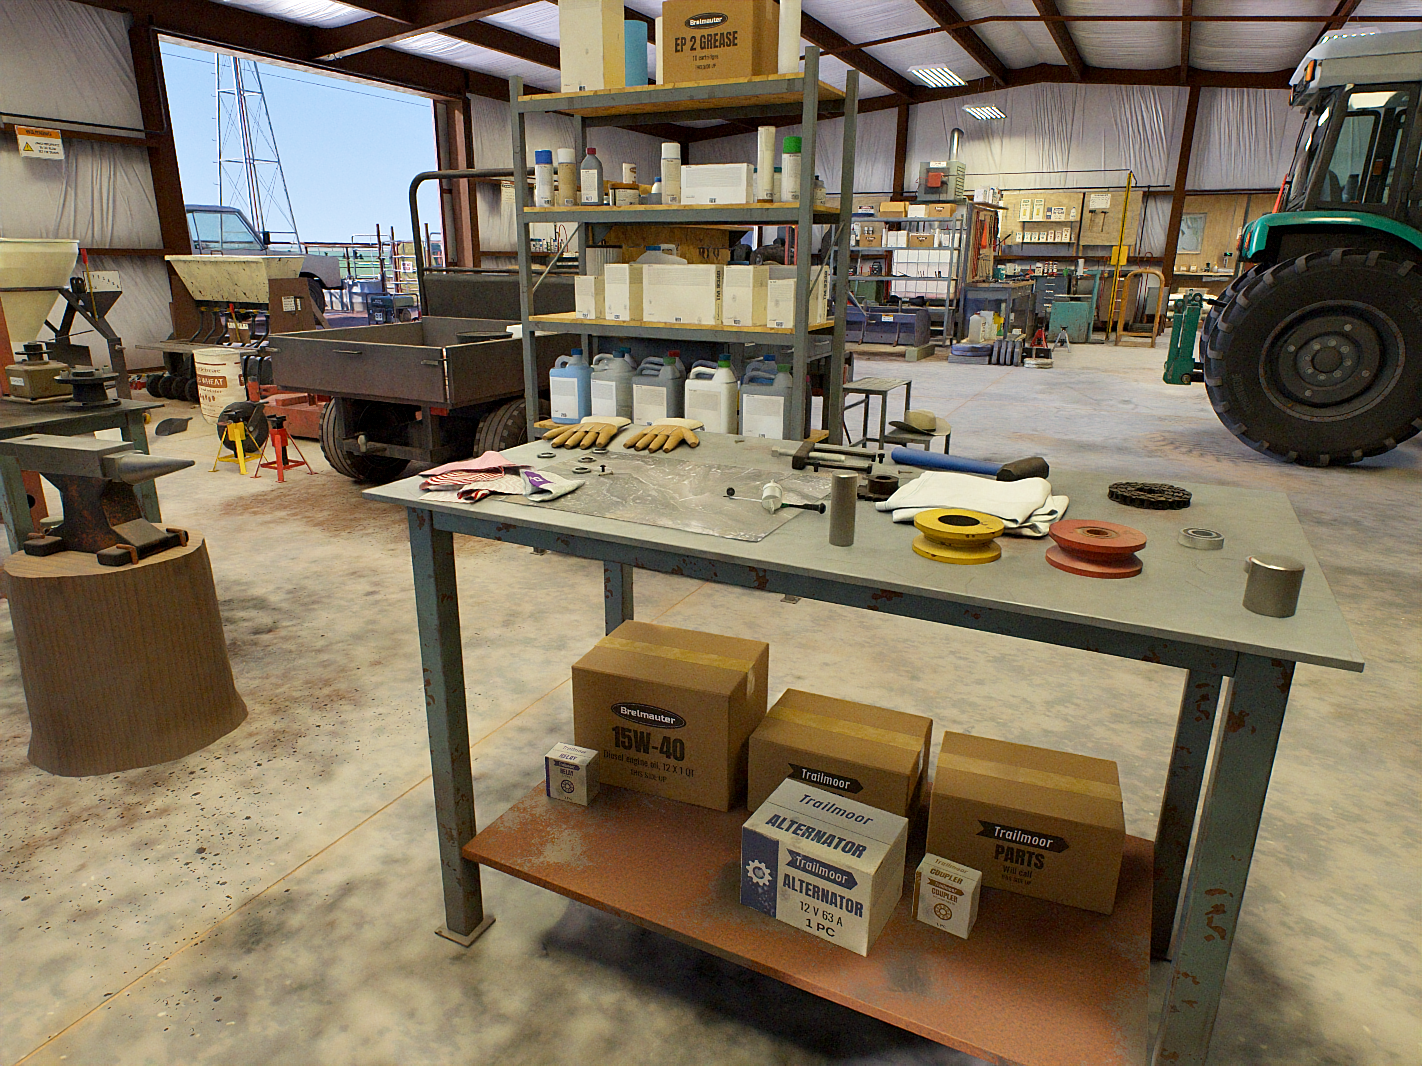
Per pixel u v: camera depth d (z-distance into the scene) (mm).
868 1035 1448
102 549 2168
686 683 1659
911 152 16028
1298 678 2689
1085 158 14811
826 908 1362
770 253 15485
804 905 1383
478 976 1560
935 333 14359
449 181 12693
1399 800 2087
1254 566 938
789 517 1265
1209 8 10289
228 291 7425
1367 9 9710
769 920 1419
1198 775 1510
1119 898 1473
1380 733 2381
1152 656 962
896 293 13759
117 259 8698
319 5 9114
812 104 2751
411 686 2596
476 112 12718
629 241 4058
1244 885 977
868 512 1297
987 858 1482
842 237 3217
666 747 1698
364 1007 1494
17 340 6133
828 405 4922
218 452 5068
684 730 1673
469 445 4375
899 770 1547
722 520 1248
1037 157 15131
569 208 3241
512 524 1331
